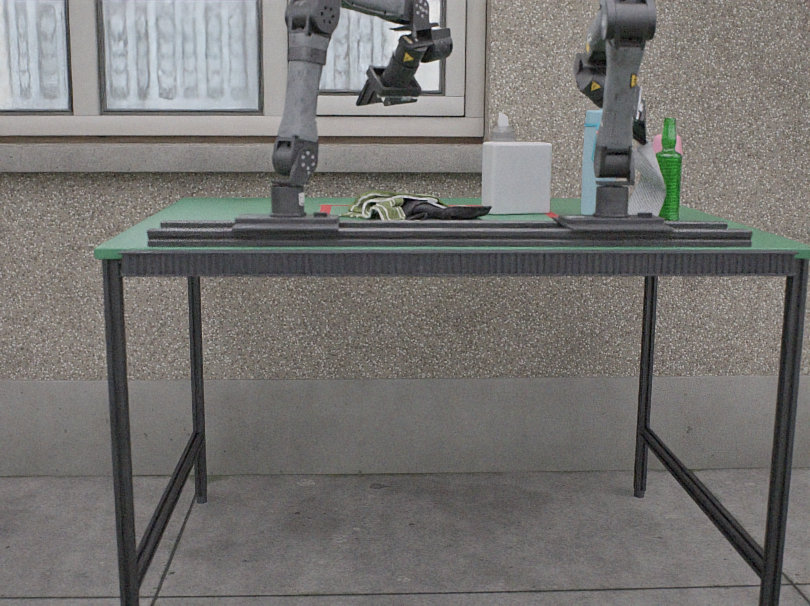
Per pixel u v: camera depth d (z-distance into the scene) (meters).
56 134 2.996
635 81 1.821
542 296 3.066
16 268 2.970
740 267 1.833
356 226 1.954
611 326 3.095
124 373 1.859
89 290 2.994
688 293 3.087
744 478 3.105
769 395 3.147
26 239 2.956
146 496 2.933
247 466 3.105
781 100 2.990
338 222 1.894
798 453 3.189
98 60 2.994
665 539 2.666
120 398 1.862
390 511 2.843
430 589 2.385
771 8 2.937
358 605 2.306
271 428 3.086
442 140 3.127
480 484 3.049
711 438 3.165
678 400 3.135
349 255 1.793
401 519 2.788
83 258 2.975
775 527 1.978
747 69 2.968
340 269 1.797
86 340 3.021
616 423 3.139
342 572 2.469
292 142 1.847
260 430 3.086
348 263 1.795
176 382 3.044
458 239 1.845
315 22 1.824
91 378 3.044
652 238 1.863
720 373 3.141
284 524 2.748
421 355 3.082
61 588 2.367
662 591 2.378
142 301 3.008
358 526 2.740
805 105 2.996
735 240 1.867
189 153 2.869
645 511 2.851
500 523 2.765
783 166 3.028
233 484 3.033
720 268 1.832
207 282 3.007
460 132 3.055
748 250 1.848
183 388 3.049
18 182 2.923
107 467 3.084
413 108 3.019
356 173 2.968
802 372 3.155
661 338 3.110
